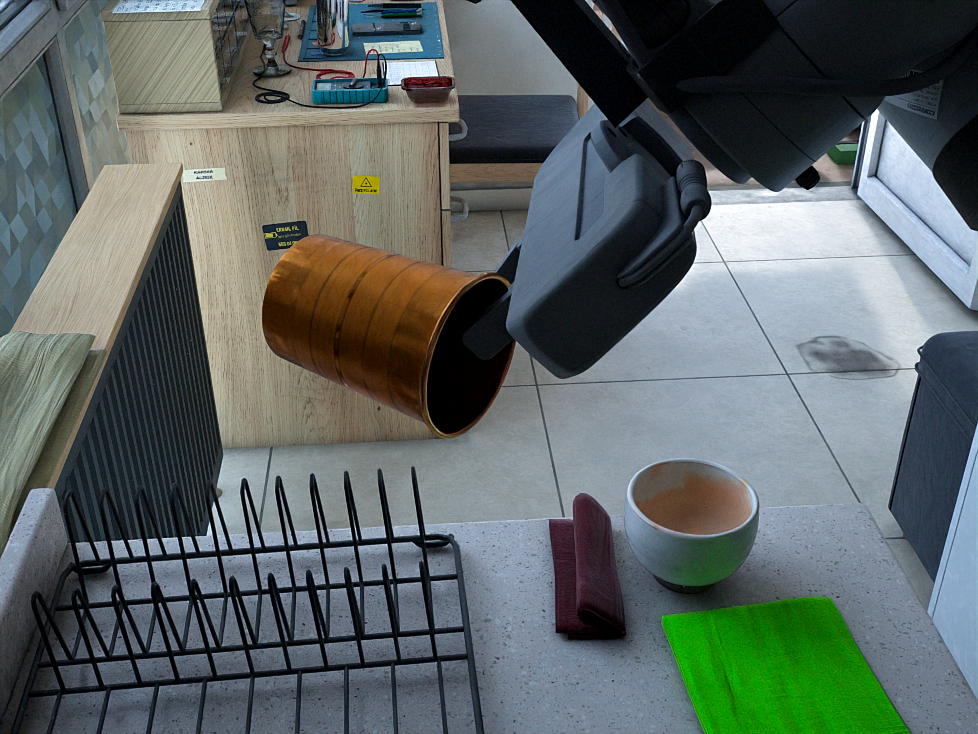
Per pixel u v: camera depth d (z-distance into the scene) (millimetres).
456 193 3488
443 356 568
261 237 2206
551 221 503
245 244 2211
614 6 435
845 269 3174
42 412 1197
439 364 568
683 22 442
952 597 1739
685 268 430
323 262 531
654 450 2447
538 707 694
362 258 529
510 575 794
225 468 2398
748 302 3012
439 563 805
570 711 691
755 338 2852
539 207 540
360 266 524
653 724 682
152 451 1633
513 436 2493
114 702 699
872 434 2495
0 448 1146
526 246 505
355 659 728
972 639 1681
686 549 729
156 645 739
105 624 755
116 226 1658
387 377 506
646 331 2884
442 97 2136
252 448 2459
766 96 443
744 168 460
